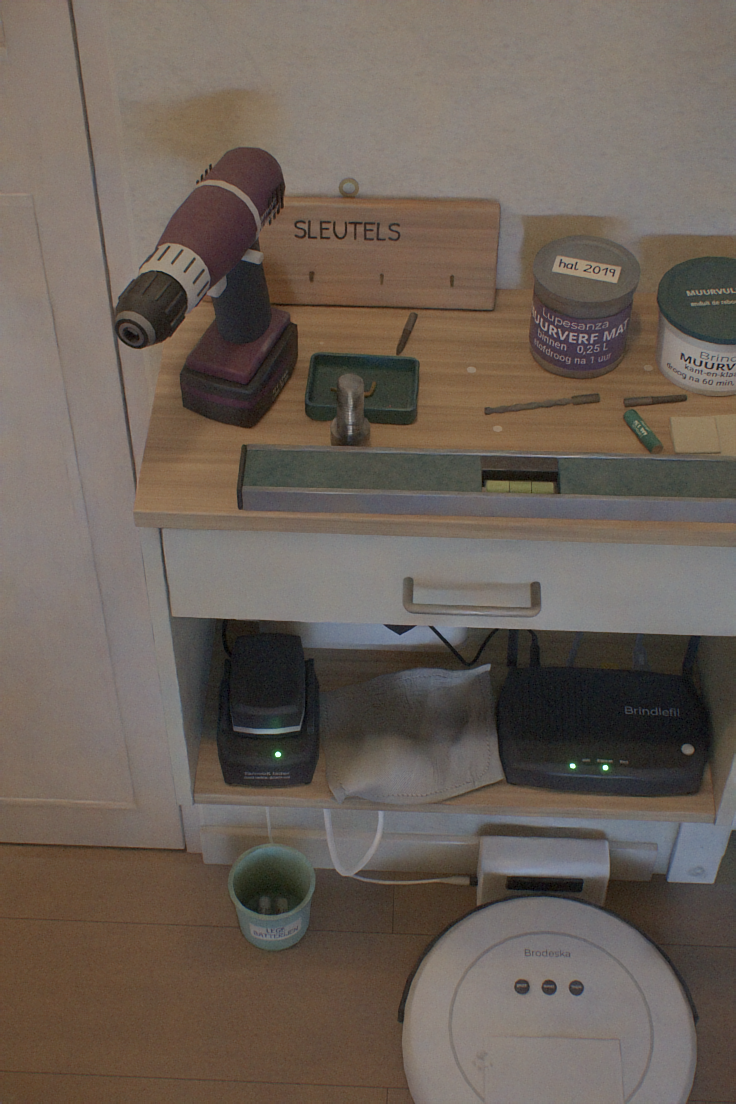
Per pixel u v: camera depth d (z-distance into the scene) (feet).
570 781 4.847
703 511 3.904
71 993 6.322
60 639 5.744
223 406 4.104
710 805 4.877
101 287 4.591
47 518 5.293
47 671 5.880
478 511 3.929
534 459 3.980
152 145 4.239
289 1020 6.250
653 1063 5.862
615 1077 5.817
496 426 4.153
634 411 4.141
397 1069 6.120
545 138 4.173
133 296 3.535
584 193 4.289
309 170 4.274
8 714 6.080
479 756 4.916
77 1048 6.172
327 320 4.429
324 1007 6.286
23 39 4.035
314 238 4.337
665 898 6.606
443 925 6.522
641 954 6.103
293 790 4.908
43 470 5.133
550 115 4.123
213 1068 6.121
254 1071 6.113
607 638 5.303
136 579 5.493
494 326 4.414
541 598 4.151
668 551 4.004
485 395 4.231
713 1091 6.066
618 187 4.271
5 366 4.822
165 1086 6.073
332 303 4.448
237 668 4.880
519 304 4.476
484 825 6.478
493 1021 5.953
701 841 6.423
